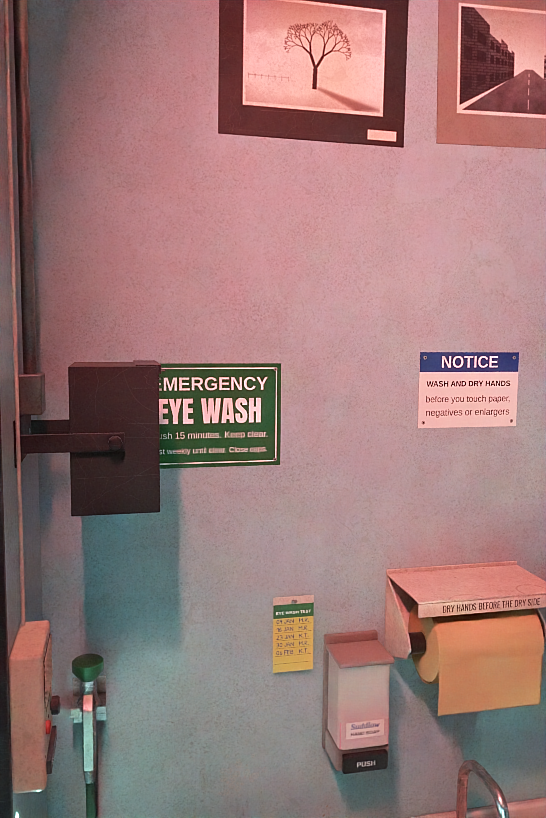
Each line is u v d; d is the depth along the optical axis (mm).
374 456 1308
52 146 1137
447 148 1278
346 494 1304
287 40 1197
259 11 1182
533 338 1353
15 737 840
